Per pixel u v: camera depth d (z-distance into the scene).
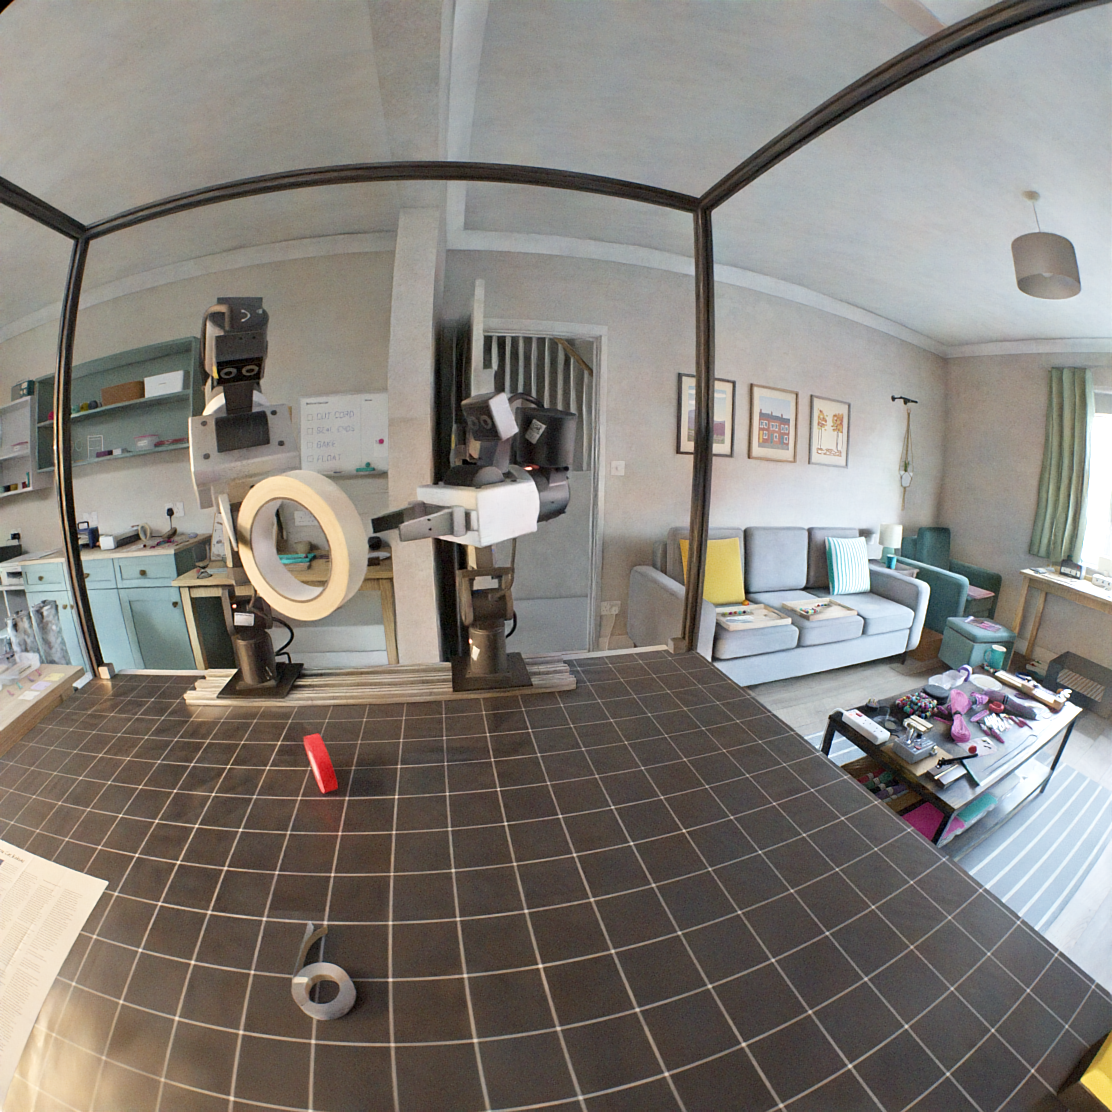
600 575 2.953
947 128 0.777
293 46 0.618
